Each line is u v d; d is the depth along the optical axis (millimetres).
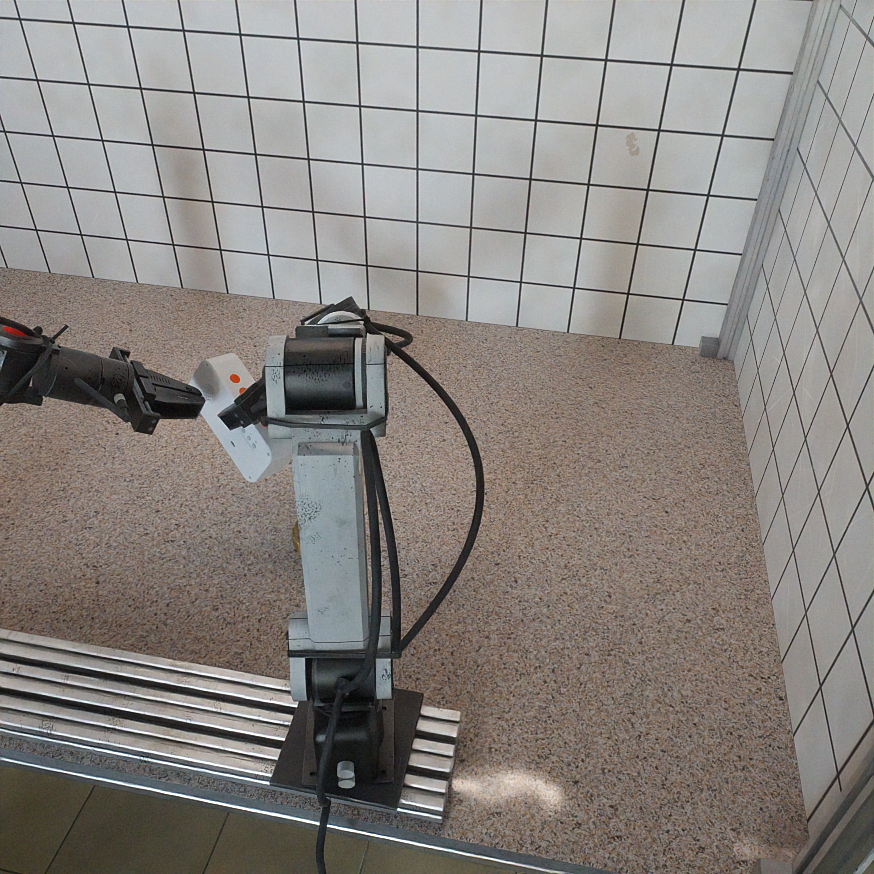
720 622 999
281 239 1496
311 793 792
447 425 1288
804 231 1104
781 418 1093
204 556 1068
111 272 1616
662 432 1284
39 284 1610
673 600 1025
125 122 1409
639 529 1119
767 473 1125
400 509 1141
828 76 1089
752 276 1338
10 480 1173
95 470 1193
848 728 742
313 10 1236
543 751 865
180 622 986
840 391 881
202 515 1126
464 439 1262
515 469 1210
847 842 662
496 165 1333
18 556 1062
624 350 1463
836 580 819
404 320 1529
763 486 1136
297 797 822
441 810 785
